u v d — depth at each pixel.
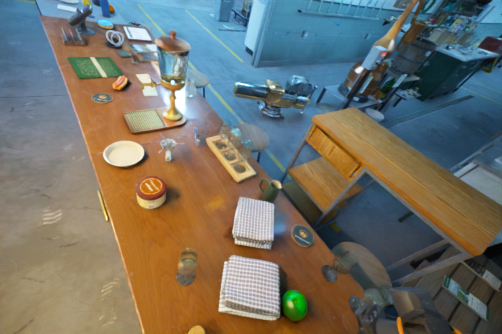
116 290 1.452
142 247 0.748
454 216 1.167
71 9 2.319
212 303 0.686
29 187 1.778
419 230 2.421
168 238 0.787
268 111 3.216
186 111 1.309
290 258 0.841
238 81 2.884
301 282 0.791
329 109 3.876
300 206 1.930
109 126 1.086
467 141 4.187
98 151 0.971
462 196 1.299
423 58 3.782
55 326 1.297
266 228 0.824
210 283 0.722
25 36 3.161
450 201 1.244
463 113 5.128
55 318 1.318
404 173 1.329
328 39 4.922
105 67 1.401
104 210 0.932
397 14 5.663
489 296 1.544
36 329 1.279
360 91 3.465
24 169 1.869
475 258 1.733
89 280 1.458
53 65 2.886
